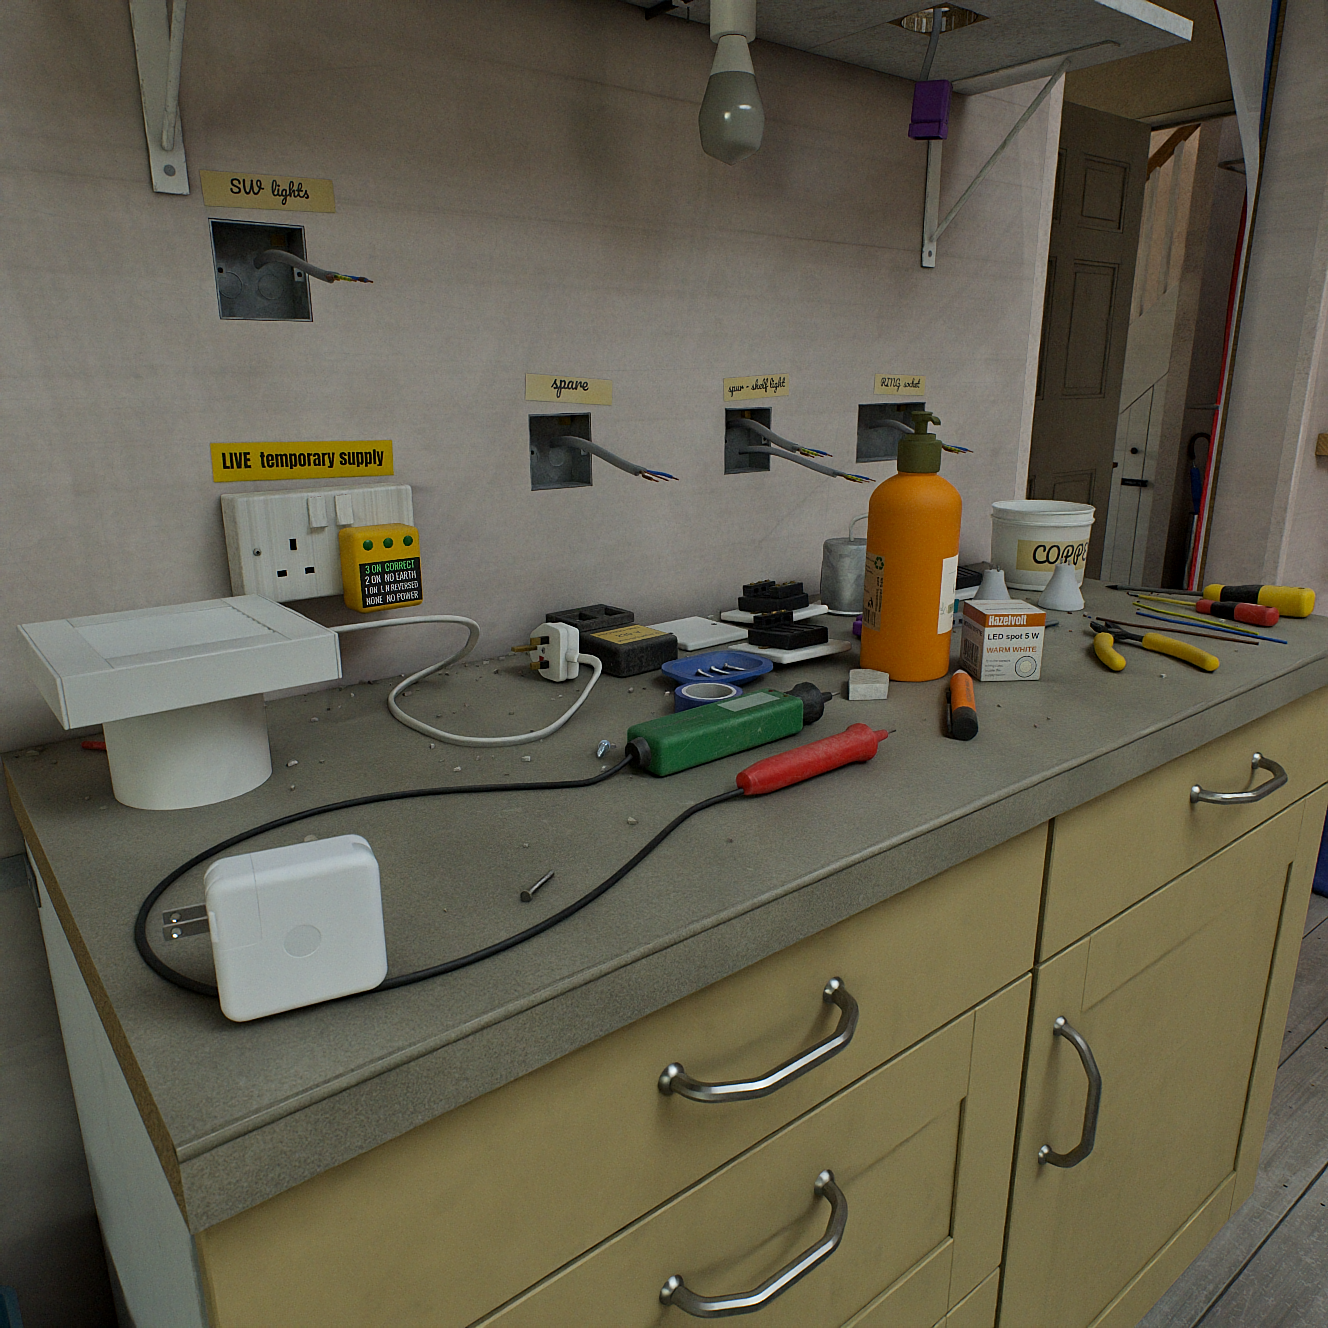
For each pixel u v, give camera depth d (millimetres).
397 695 861
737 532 1151
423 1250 460
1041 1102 839
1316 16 1940
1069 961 816
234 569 799
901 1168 727
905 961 662
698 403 1076
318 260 804
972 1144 777
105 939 489
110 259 716
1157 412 5112
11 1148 801
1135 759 770
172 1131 364
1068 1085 866
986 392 1388
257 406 799
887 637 885
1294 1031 1853
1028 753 723
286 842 590
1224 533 2234
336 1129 395
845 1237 698
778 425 1156
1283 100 2006
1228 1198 1233
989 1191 813
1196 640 1025
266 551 787
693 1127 562
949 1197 783
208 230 751
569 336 961
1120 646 1004
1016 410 1441
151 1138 408
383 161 820
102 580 756
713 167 1024
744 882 541
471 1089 433
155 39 702
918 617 871
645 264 998
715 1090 526
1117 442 5300
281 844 588
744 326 1094
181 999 442
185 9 646
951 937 692
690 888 535
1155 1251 1118
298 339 808
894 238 1210
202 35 722
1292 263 2043
